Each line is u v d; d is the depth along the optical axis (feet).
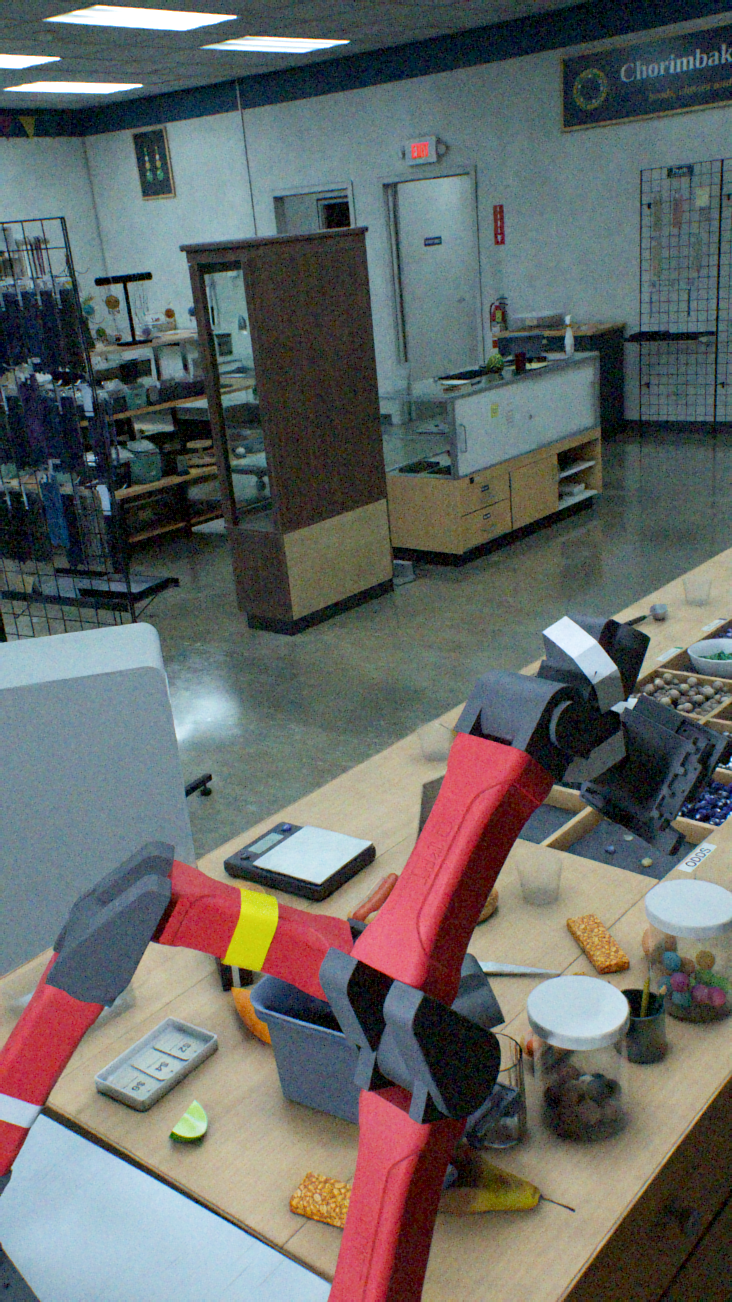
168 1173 4.440
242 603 19.761
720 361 30.478
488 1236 4.048
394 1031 2.698
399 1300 2.887
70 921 3.656
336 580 19.823
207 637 19.616
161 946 5.802
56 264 42.222
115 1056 5.078
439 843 2.814
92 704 9.849
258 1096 4.760
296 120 36.383
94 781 10.065
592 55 30.146
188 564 24.084
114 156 41.676
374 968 2.820
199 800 13.998
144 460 23.464
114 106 40.932
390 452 33.381
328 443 19.179
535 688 2.883
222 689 17.317
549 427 23.445
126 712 9.927
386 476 22.310
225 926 3.585
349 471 19.663
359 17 28.064
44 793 10.013
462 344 38.866
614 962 5.274
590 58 30.198
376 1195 2.860
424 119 33.643
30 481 24.988
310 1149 4.474
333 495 19.457
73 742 9.921
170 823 10.321
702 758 3.210
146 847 3.688
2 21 24.648
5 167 40.331
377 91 34.319
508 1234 4.048
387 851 6.440
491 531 22.376
